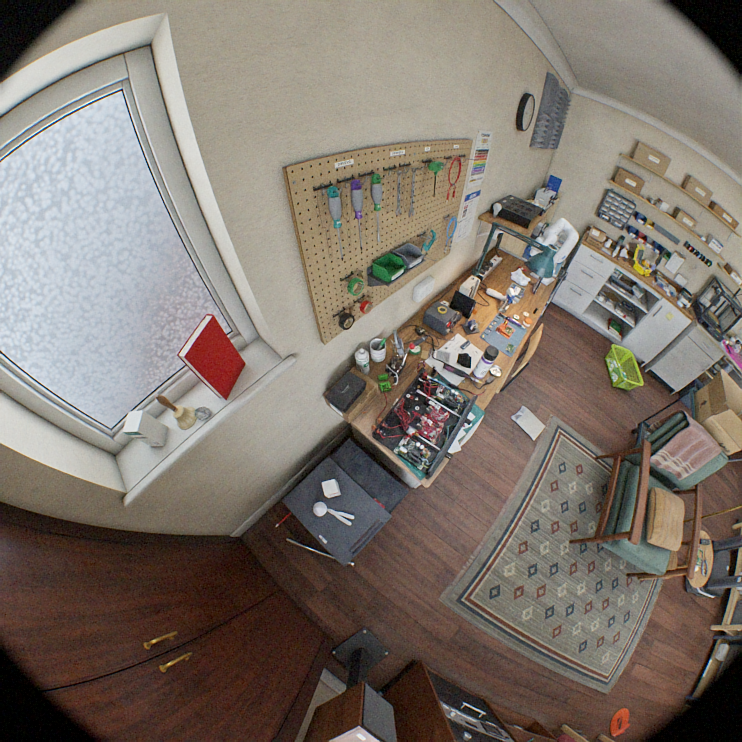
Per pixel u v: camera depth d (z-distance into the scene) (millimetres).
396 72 427
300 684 523
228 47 197
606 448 1646
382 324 1244
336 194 519
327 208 575
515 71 684
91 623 200
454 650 948
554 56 728
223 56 205
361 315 1004
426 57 431
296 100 351
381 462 1691
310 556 1324
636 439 1550
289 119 374
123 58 135
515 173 1429
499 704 651
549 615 991
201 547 919
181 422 657
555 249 943
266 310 655
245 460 980
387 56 377
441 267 1393
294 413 1084
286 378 899
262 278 585
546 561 1218
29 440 270
